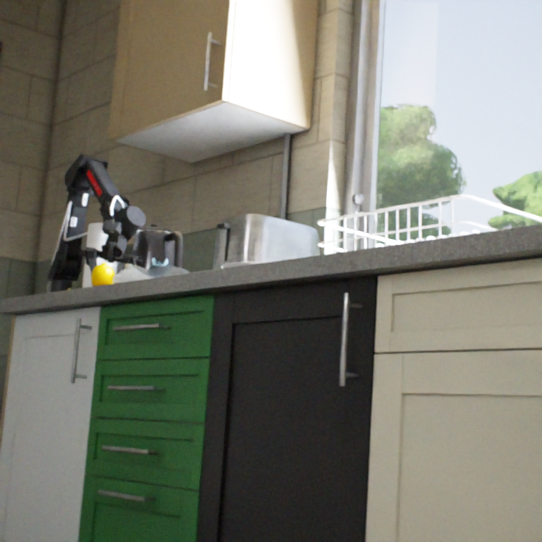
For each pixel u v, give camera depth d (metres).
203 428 2.122
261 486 1.957
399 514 1.672
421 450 1.659
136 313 2.407
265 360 2.012
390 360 1.736
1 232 4.087
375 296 1.791
